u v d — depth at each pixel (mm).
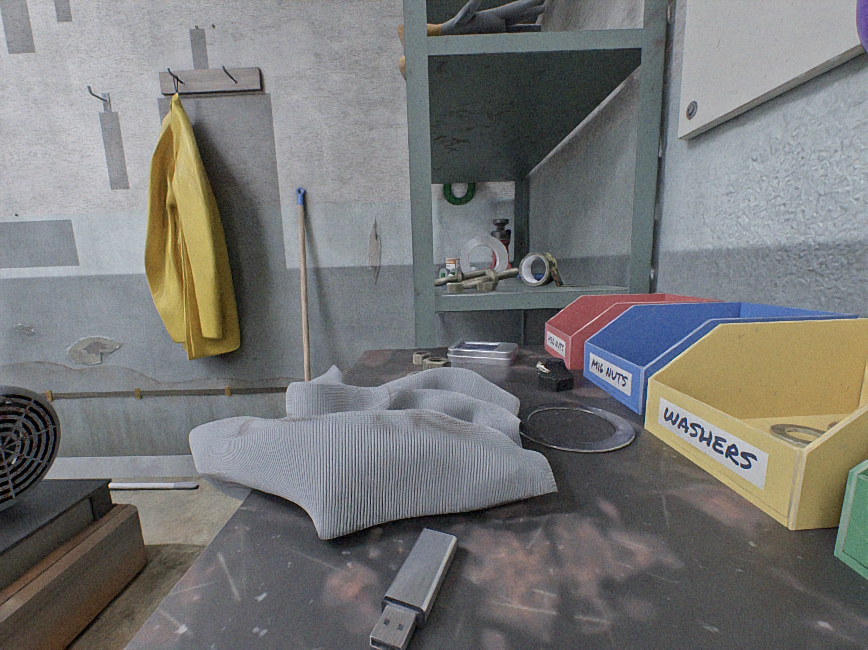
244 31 1418
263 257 1564
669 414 254
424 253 614
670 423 254
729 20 432
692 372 276
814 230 361
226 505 1514
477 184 1505
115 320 1618
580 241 942
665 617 132
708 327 295
